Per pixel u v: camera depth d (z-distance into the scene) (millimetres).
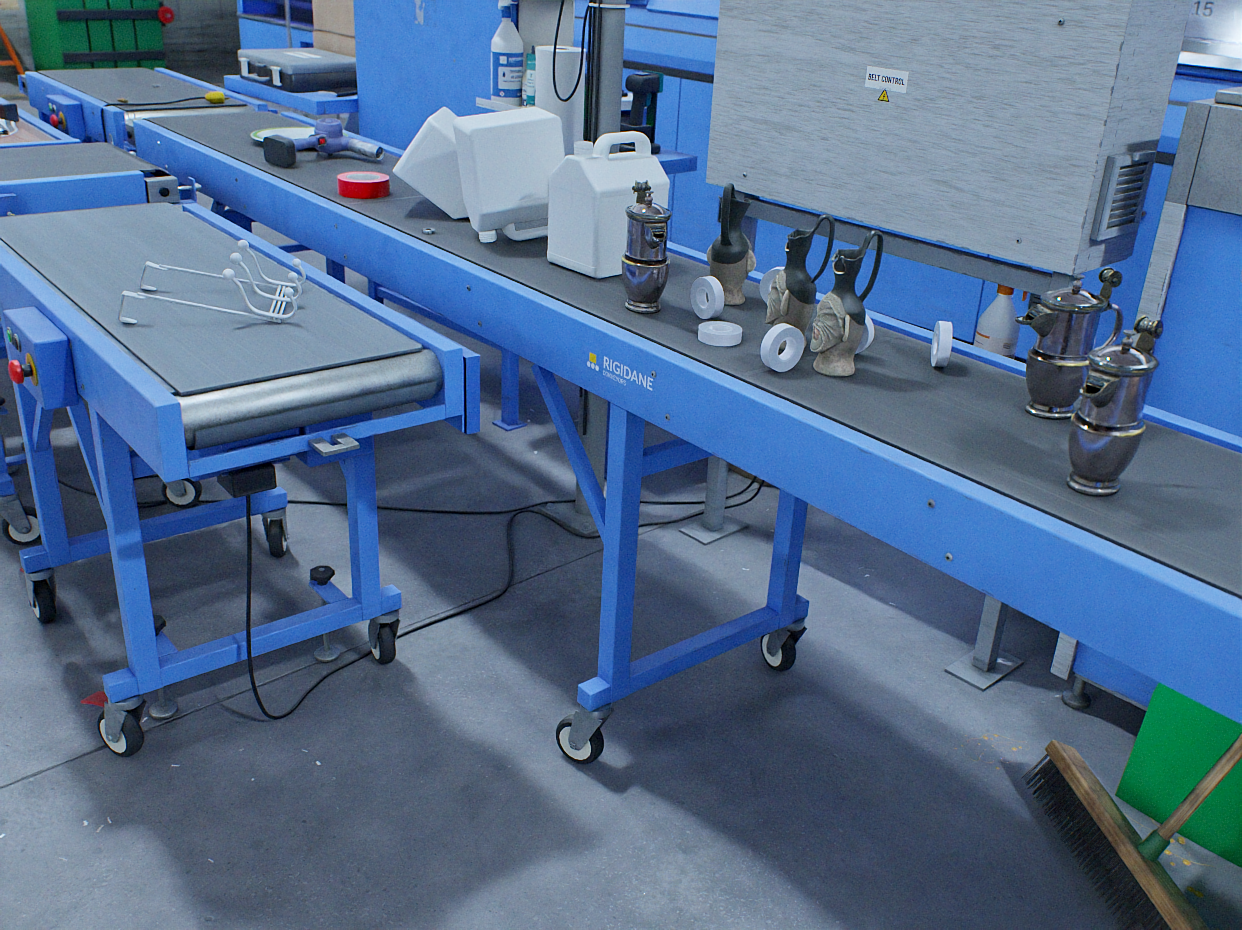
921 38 2294
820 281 4938
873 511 1596
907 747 2401
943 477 1507
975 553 1480
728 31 2633
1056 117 2139
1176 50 2168
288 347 1915
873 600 2922
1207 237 2091
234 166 3014
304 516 3162
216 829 2087
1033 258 2242
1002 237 2278
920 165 2368
